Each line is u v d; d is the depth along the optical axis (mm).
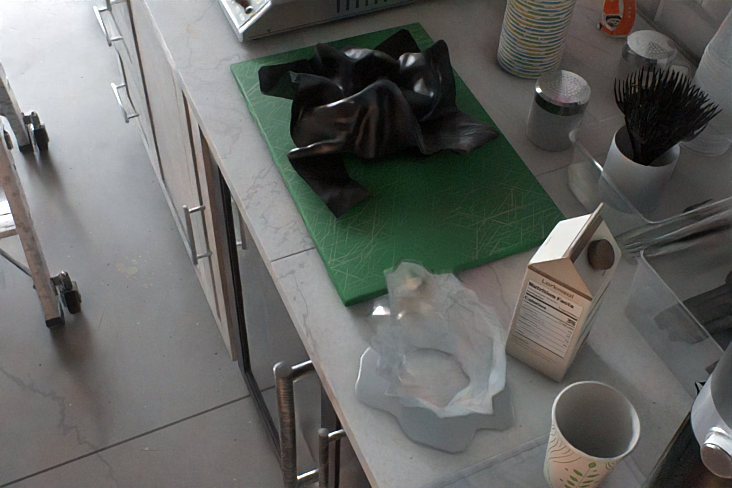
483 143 1104
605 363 930
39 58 2699
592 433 828
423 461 848
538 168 1125
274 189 1086
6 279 2124
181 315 2068
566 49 1296
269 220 1052
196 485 1786
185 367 1973
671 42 1173
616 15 1335
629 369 925
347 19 1330
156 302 2091
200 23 1313
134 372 1960
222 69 1241
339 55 1137
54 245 2200
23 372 1951
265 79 1154
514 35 1212
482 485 833
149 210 2288
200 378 1955
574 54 1288
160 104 1767
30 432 1854
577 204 1084
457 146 1090
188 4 1345
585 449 847
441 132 1126
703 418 652
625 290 996
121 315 2063
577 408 809
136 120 2304
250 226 1061
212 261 1674
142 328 2040
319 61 1175
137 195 2323
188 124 1457
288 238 1034
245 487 1787
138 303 2088
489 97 1217
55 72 2656
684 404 899
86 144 2448
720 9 1207
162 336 2027
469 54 1281
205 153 1395
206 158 1404
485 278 1002
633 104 1005
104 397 1916
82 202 2301
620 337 952
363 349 933
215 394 1929
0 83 2084
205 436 1861
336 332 946
